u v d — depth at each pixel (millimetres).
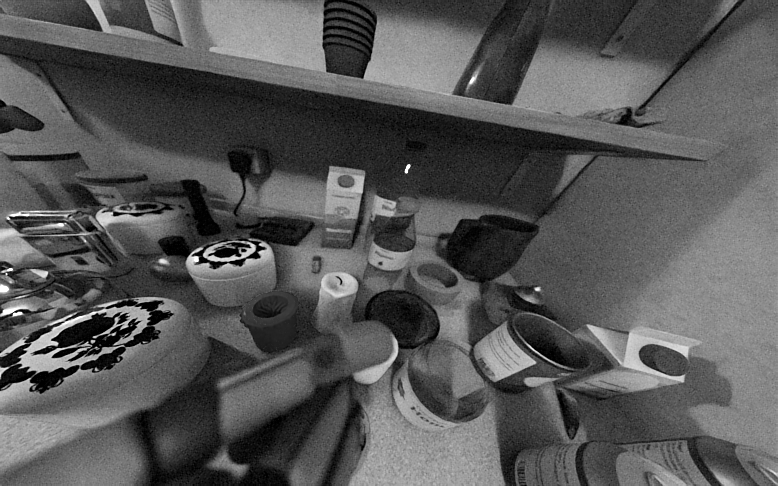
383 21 306
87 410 134
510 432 201
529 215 488
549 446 161
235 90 309
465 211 498
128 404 152
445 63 329
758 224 200
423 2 290
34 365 126
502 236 356
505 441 194
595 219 352
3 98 434
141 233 321
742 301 196
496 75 204
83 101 422
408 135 402
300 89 208
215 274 234
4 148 373
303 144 434
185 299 280
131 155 491
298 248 444
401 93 201
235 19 320
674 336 192
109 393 135
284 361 51
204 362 208
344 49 230
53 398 119
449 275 390
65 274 215
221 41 339
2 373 122
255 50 342
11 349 134
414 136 402
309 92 215
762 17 236
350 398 65
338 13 211
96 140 475
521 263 490
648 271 267
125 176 418
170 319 170
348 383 65
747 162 216
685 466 144
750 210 206
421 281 340
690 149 207
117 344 144
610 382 217
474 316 340
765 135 211
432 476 165
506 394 234
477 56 211
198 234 431
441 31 307
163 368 159
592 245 344
